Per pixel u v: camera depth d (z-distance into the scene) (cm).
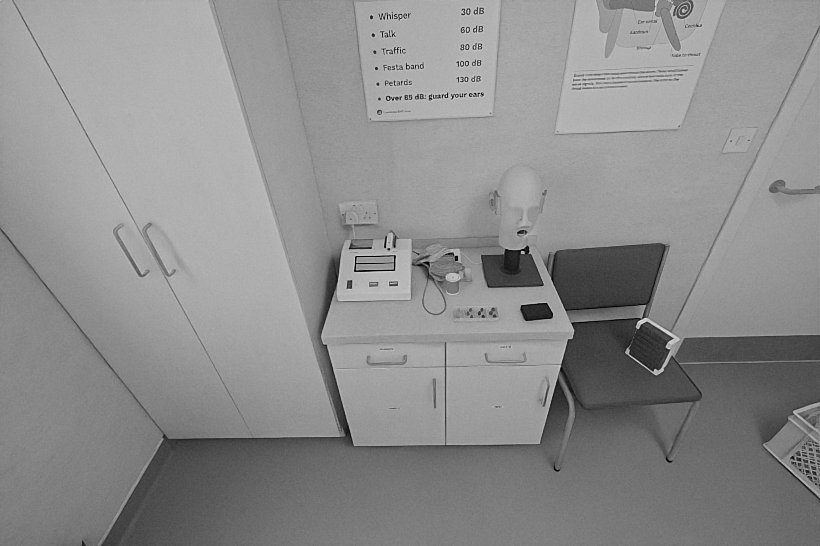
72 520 127.9
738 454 163.4
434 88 124.3
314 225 140.4
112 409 145.0
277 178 107.3
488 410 147.0
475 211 151.2
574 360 151.9
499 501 152.8
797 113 126.3
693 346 194.4
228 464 170.5
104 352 138.7
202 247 110.8
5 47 81.2
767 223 152.1
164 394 153.2
